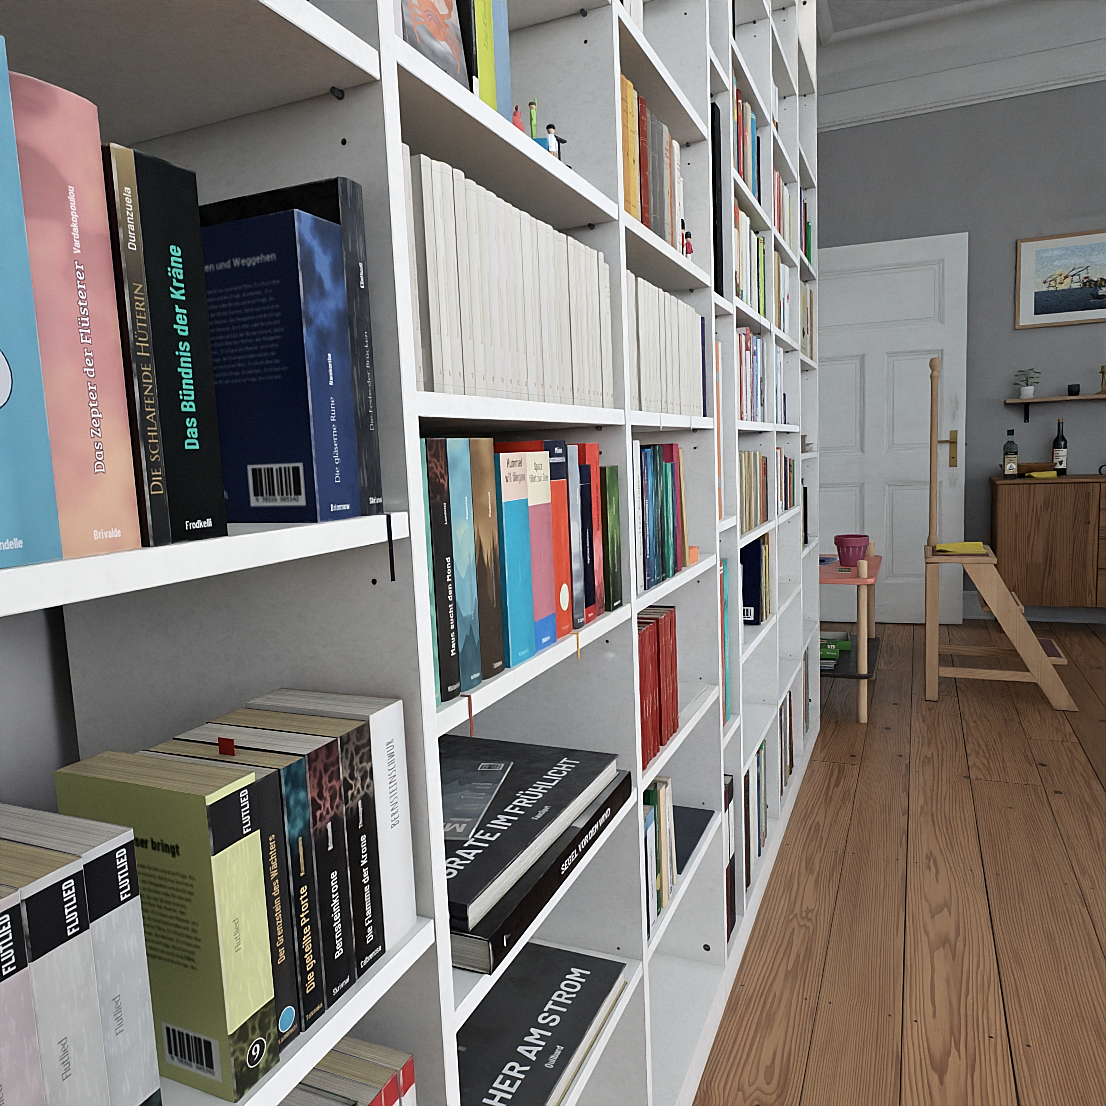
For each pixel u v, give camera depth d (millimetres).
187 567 433
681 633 1613
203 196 659
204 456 453
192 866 466
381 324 610
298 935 527
